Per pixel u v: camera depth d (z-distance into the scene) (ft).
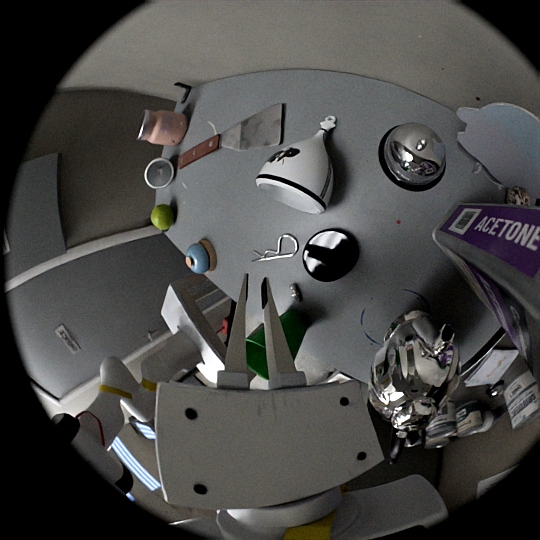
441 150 0.342
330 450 0.166
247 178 0.806
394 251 0.622
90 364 0.925
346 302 0.770
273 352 0.375
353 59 0.350
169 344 1.419
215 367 1.546
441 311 0.583
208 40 0.250
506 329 0.211
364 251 0.674
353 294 0.745
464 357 0.552
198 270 1.007
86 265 0.980
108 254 1.318
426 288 0.596
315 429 0.200
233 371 0.283
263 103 0.645
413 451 0.985
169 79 0.568
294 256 0.817
